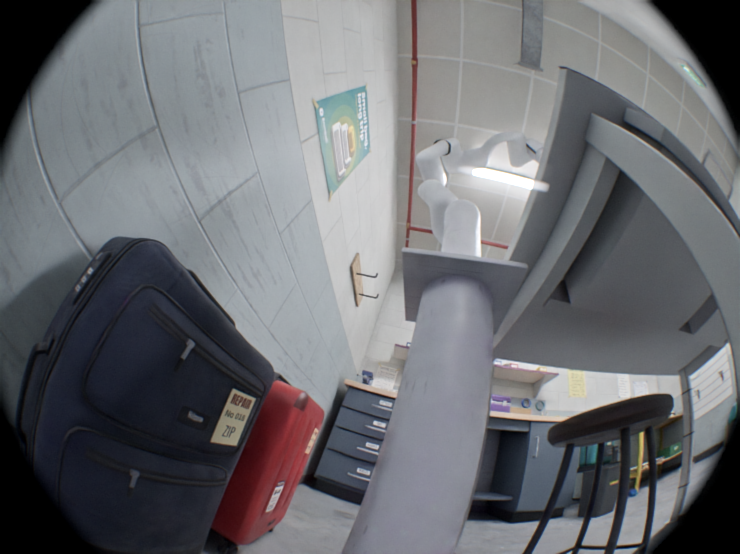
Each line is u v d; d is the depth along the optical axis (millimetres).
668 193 74
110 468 73
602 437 255
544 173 268
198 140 352
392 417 297
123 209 242
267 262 696
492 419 1452
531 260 385
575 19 536
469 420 249
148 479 112
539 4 552
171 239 361
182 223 379
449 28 1098
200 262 448
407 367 343
